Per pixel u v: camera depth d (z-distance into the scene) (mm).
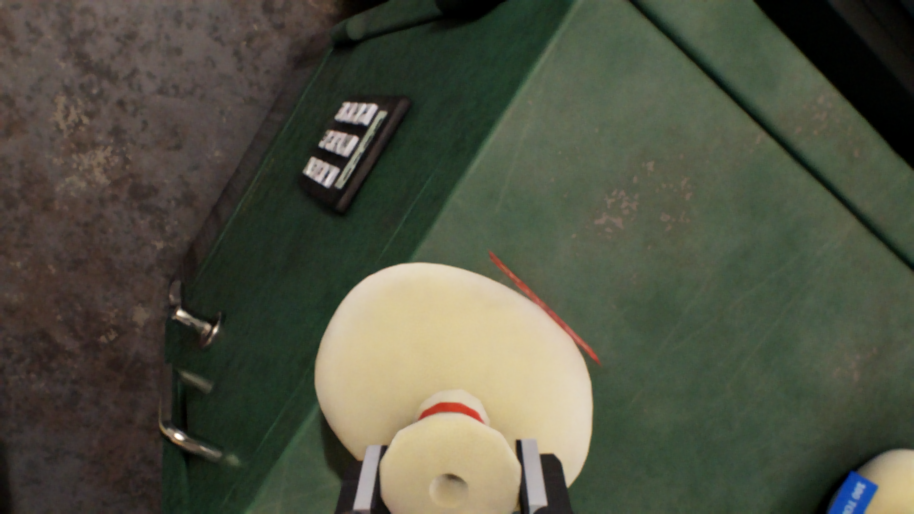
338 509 220
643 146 360
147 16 1065
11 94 1059
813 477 468
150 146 1127
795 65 364
